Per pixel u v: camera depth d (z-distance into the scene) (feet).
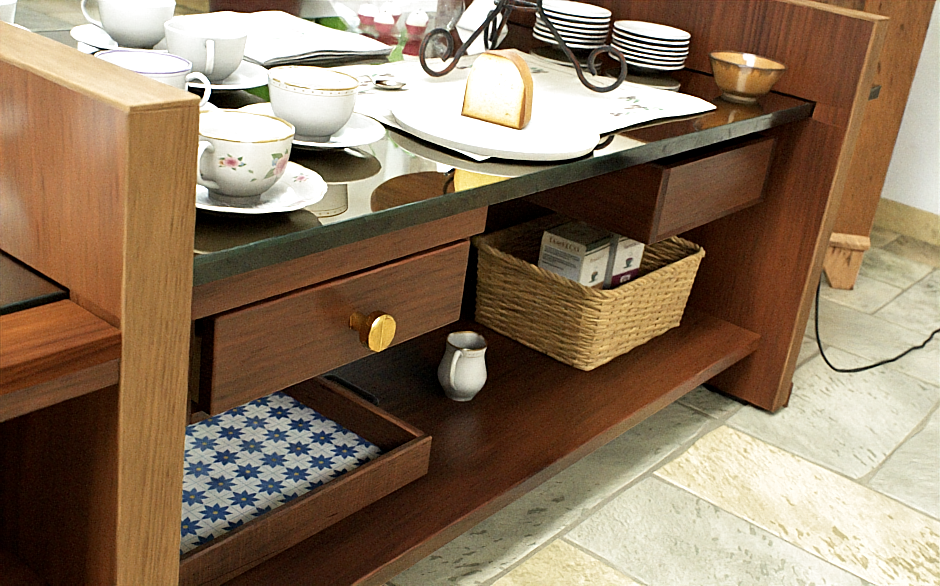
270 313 2.844
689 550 4.699
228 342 2.757
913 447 5.858
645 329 5.476
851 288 7.965
